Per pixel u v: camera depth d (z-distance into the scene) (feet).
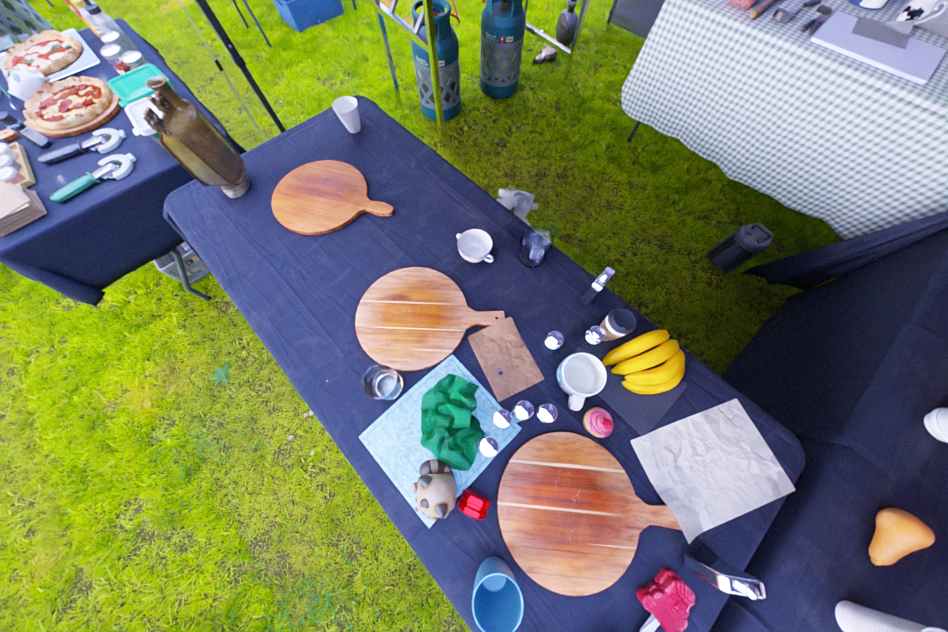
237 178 2.956
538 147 6.746
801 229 5.884
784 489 2.104
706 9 4.501
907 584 1.908
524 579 1.912
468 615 1.847
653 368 2.415
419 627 3.673
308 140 3.407
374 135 3.440
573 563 1.900
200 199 3.080
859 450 2.203
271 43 8.182
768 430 2.250
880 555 1.896
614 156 6.659
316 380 2.384
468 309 2.560
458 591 1.890
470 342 2.500
